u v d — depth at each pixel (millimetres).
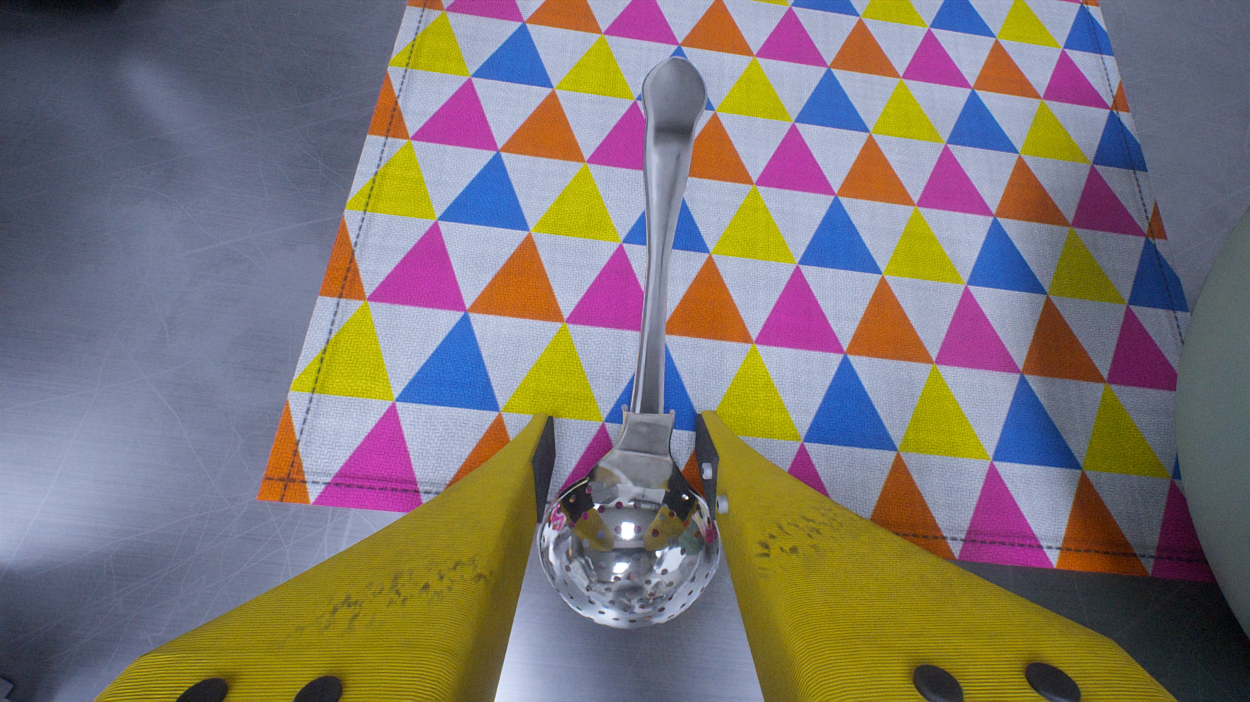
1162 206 188
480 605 65
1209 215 189
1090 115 195
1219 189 194
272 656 56
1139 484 150
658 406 122
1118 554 143
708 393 146
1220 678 138
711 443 108
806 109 183
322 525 129
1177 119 203
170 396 135
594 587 108
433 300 147
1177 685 136
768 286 159
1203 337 119
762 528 78
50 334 137
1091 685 52
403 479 131
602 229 159
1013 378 157
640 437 116
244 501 129
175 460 130
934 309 162
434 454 134
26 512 123
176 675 54
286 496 127
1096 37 210
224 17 175
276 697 51
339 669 54
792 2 199
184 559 124
